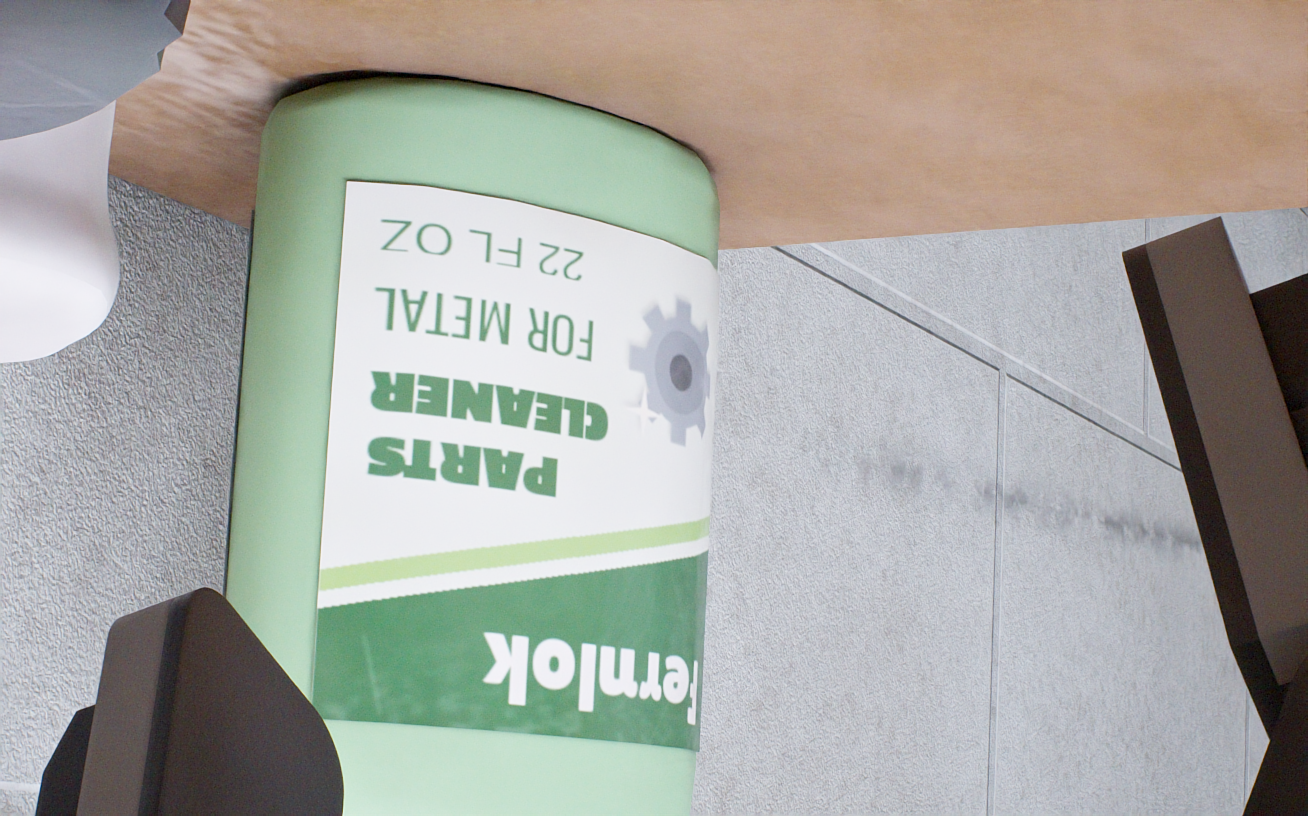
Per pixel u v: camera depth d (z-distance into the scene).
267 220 0.457
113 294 0.321
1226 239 0.153
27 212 0.299
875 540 0.907
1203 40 0.415
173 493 0.555
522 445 0.450
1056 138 0.476
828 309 0.878
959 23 0.414
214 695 0.171
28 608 0.511
